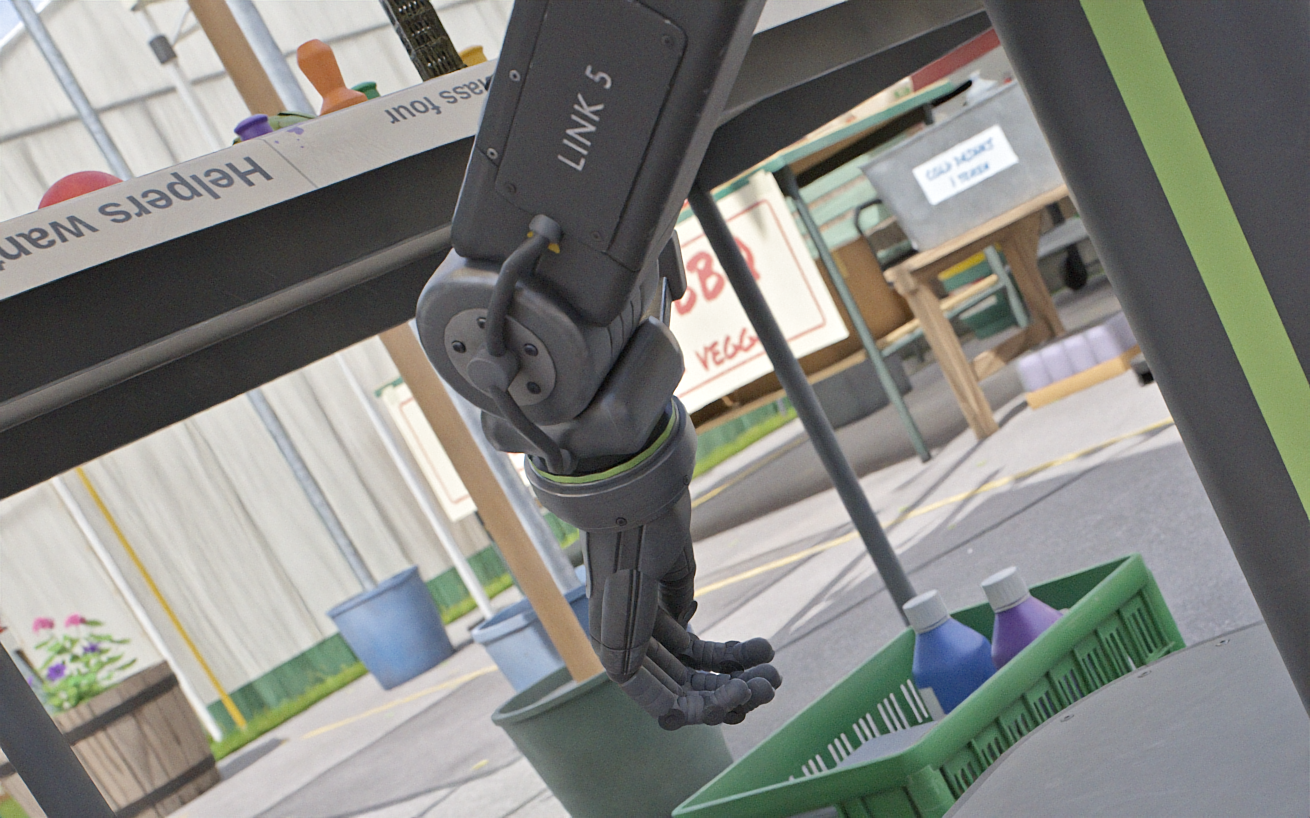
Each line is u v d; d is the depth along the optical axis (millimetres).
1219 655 1055
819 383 6806
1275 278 648
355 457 7154
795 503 5302
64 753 942
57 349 973
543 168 620
